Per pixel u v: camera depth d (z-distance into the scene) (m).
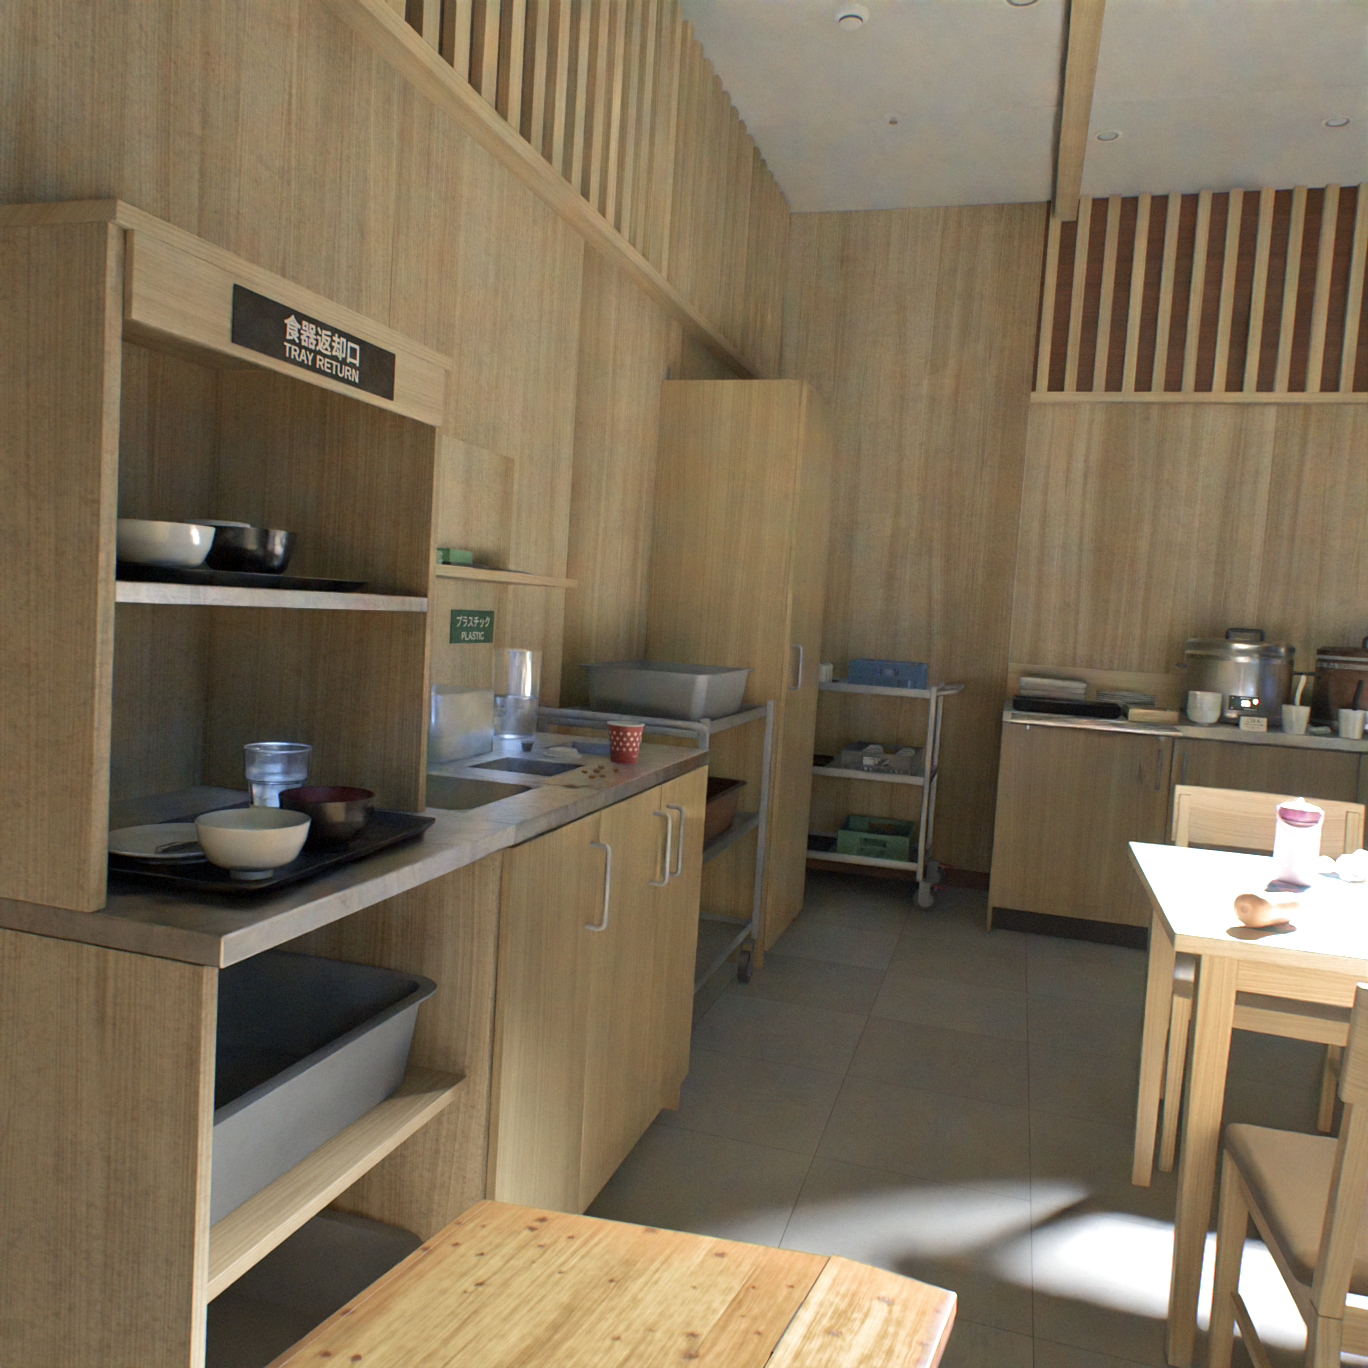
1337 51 3.349
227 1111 1.126
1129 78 3.589
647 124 3.130
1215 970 1.703
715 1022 3.101
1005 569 4.777
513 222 2.549
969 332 4.776
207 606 1.661
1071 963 3.865
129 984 1.006
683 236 3.555
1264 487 4.464
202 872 1.165
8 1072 1.054
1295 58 3.404
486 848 1.454
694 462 3.597
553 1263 1.016
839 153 4.307
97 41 1.418
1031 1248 2.066
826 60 3.595
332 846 1.280
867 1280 0.954
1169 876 2.062
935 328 4.818
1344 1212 1.244
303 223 1.836
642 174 3.124
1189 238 4.493
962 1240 2.078
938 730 4.820
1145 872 2.087
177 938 0.987
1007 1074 2.866
